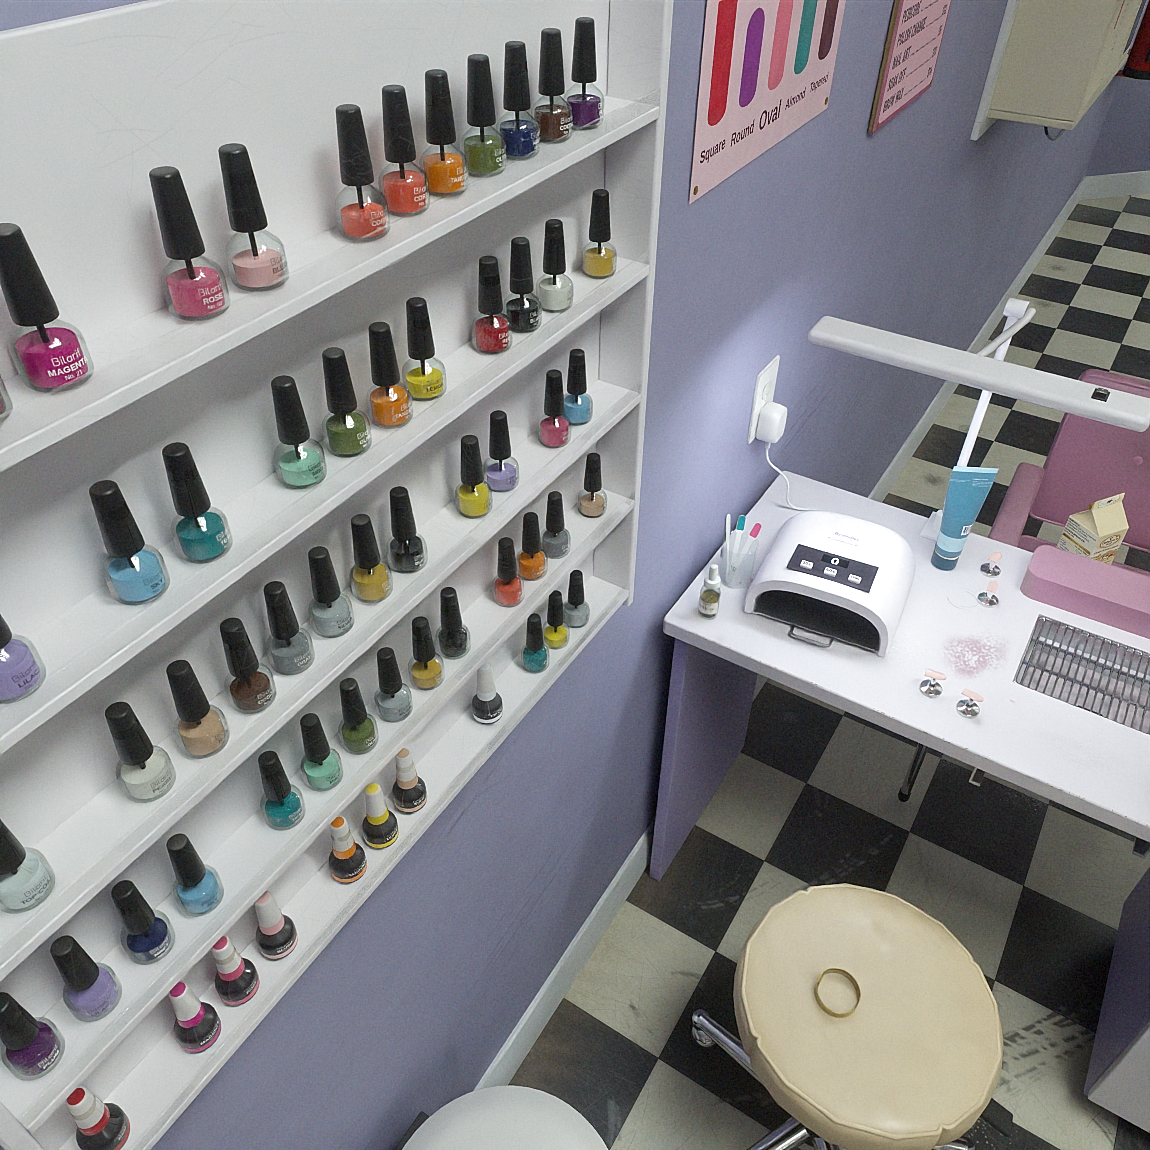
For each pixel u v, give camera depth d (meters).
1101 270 4.270
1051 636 1.539
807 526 1.538
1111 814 1.256
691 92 1.010
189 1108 0.886
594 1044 1.769
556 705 1.306
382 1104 1.283
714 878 2.022
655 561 1.440
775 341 1.554
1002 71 2.176
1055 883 2.024
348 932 1.027
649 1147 1.645
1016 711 1.376
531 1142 1.255
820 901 1.419
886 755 2.267
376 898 1.054
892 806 2.161
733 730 2.111
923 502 3.003
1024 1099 1.711
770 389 1.601
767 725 2.331
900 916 1.402
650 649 1.574
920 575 1.593
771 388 1.609
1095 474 2.008
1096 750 1.326
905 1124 1.201
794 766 2.240
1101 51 2.109
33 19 0.447
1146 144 4.786
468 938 1.336
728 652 1.470
